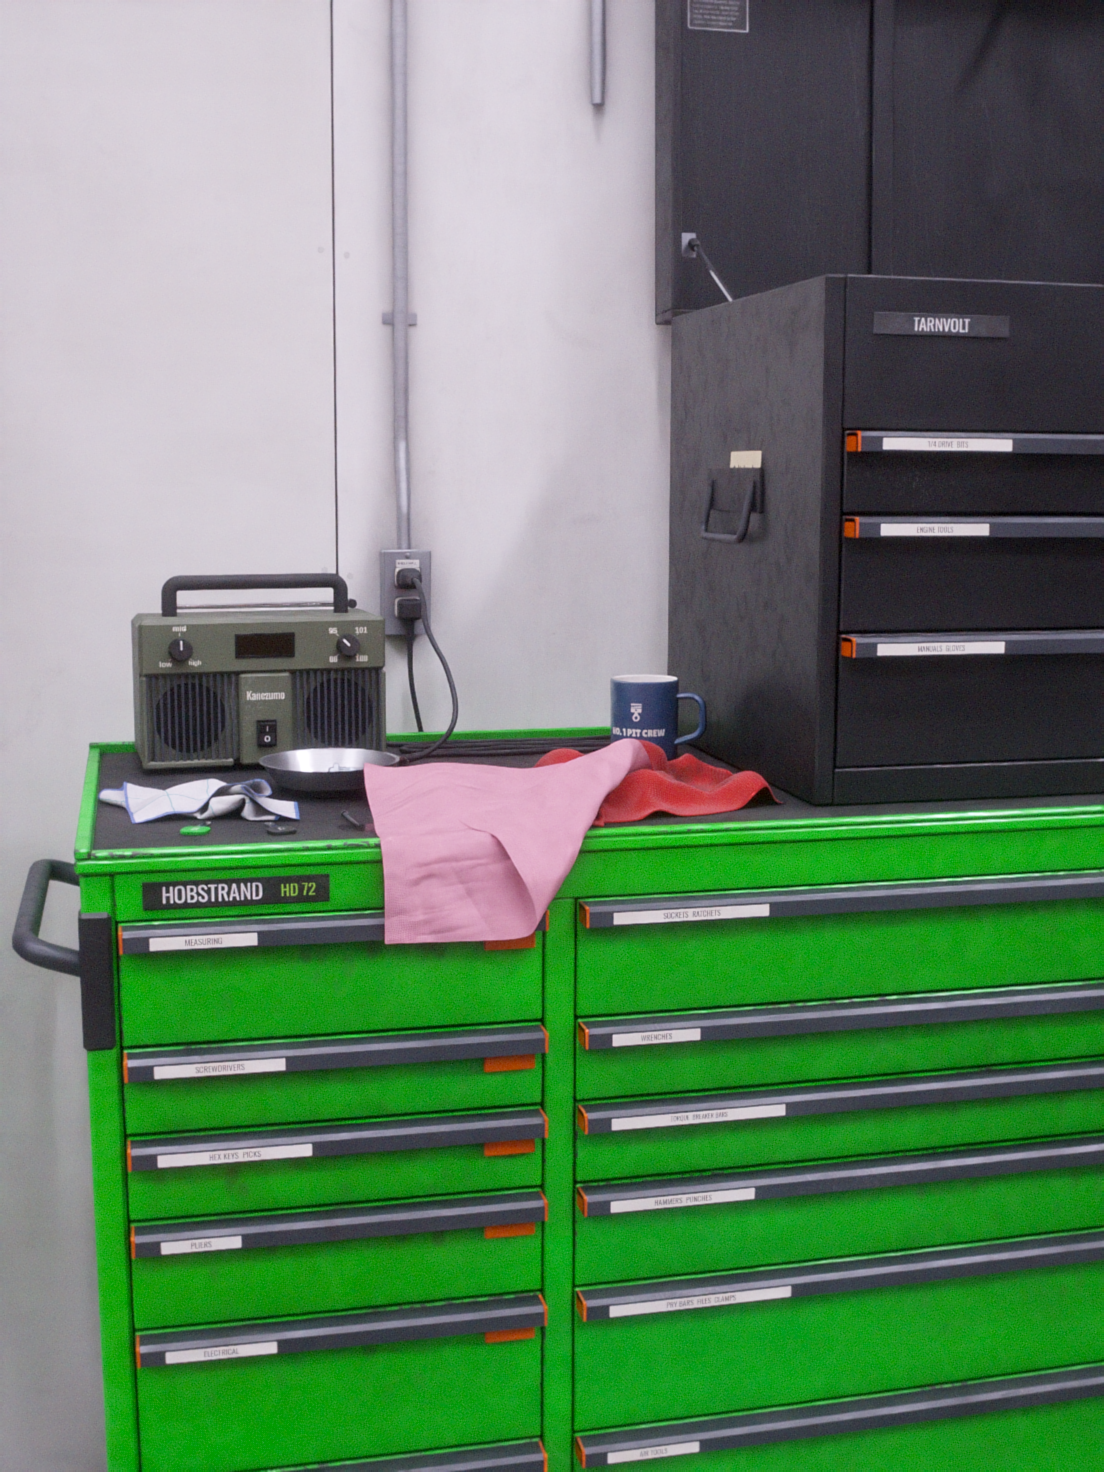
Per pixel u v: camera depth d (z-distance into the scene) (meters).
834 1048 1.761
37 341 2.146
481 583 2.320
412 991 1.649
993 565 1.800
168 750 1.972
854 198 2.318
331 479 2.254
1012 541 1.801
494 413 2.291
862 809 1.783
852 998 1.763
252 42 2.153
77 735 2.227
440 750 2.119
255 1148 1.606
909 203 2.336
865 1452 1.840
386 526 2.280
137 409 2.186
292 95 2.173
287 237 2.197
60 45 2.101
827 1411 1.803
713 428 2.063
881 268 2.327
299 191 2.192
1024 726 1.835
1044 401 1.787
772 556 1.887
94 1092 1.593
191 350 2.190
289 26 2.160
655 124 2.247
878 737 1.798
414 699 2.248
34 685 2.205
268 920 1.597
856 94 2.302
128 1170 1.581
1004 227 2.372
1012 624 1.815
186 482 2.213
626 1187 1.716
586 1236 1.728
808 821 1.713
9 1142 2.282
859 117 2.307
